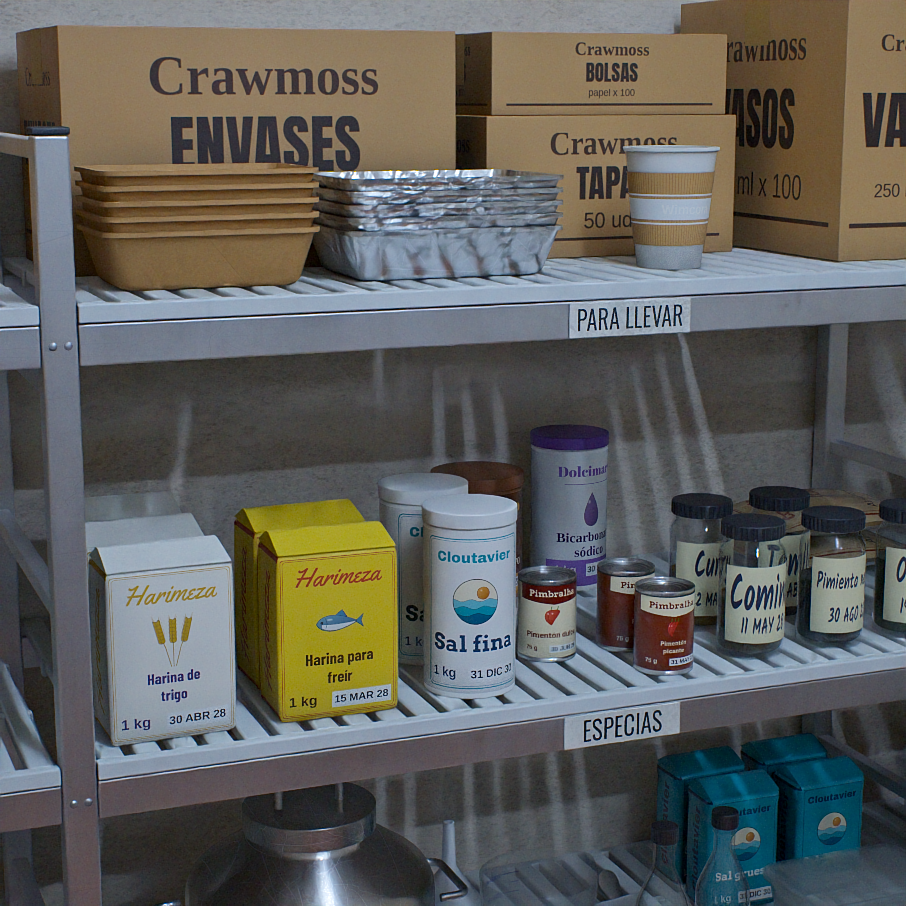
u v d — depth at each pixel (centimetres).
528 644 173.0
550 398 205.9
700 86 180.6
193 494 192.1
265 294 147.8
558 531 196.2
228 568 151.1
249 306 144.3
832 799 204.6
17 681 185.5
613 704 164.2
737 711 169.7
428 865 169.3
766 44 183.1
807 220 178.3
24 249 180.7
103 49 157.0
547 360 204.9
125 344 141.3
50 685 190.2
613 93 177.1
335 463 197.6
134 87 158.7
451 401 201.4
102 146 158.5
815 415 218.9
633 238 168.2
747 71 187.1
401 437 199.9
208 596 150.6
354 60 166.5
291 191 149.6
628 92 177.7
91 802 147.0
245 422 192.8
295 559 153.1
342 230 154.0
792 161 180.1
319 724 155.7
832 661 173.2
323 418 196.0
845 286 165.1
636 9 200.9
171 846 198.8
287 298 145.4
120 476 188.8
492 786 212.6
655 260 166.1
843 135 171.3
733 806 199.5
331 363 195.2
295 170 148.9
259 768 152.4
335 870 161.2
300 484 196.5
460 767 210.5
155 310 141.5
